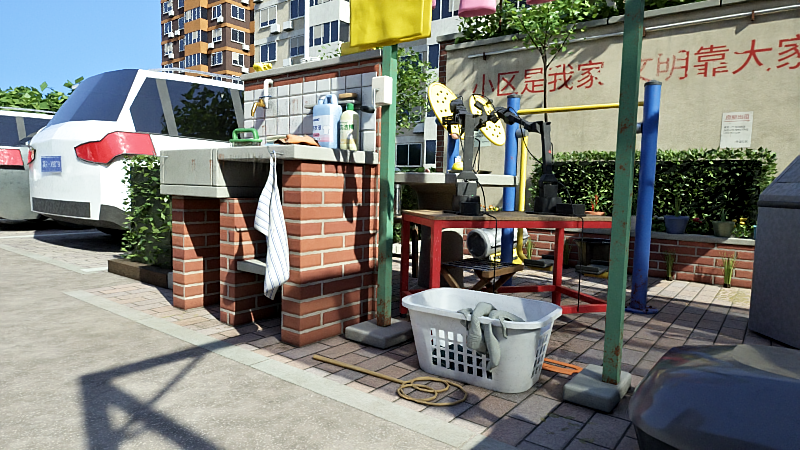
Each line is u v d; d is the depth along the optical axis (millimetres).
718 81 4191
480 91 5538
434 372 1742
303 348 1989
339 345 2037
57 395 1507
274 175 1901
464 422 1401
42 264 3719
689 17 4294
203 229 2556
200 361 1818
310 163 1965
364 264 2265
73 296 2743
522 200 3148
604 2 5186
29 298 2683
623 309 1556
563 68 4968
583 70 4852
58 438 1260
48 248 4544
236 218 2220
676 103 4386
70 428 1311
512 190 3175
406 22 1627
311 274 2011
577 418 1443
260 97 2632
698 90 4281
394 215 3637
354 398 1533
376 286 2313
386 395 1567
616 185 1525
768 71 3984
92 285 3044
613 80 4692
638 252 2729
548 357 1957
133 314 2412
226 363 1805
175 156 2391
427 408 1483
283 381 1656
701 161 4005
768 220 2273
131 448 1222
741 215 3903
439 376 1734
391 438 1302
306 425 1360
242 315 2281
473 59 5570
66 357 1824
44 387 1561
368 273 2292
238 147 2086
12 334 2071
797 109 3887
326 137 2221
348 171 2139
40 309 2468
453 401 1535
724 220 3581
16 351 1873
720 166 3970
